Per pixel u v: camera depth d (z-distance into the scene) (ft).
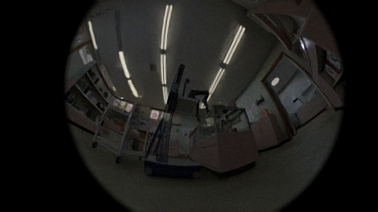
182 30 5.150
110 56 4.899
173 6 3.515
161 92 10.312
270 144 3.842
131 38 4.544
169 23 4.501
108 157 0.757
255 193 0.431
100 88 2.677
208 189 0.931
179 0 3.244
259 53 6.617
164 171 1.449
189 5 3.667
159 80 8.750
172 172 1.529
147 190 0.473
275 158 1.675
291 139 2.952
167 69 7.770
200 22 4.782
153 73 7.931
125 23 3.245
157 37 5.221
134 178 0.654
